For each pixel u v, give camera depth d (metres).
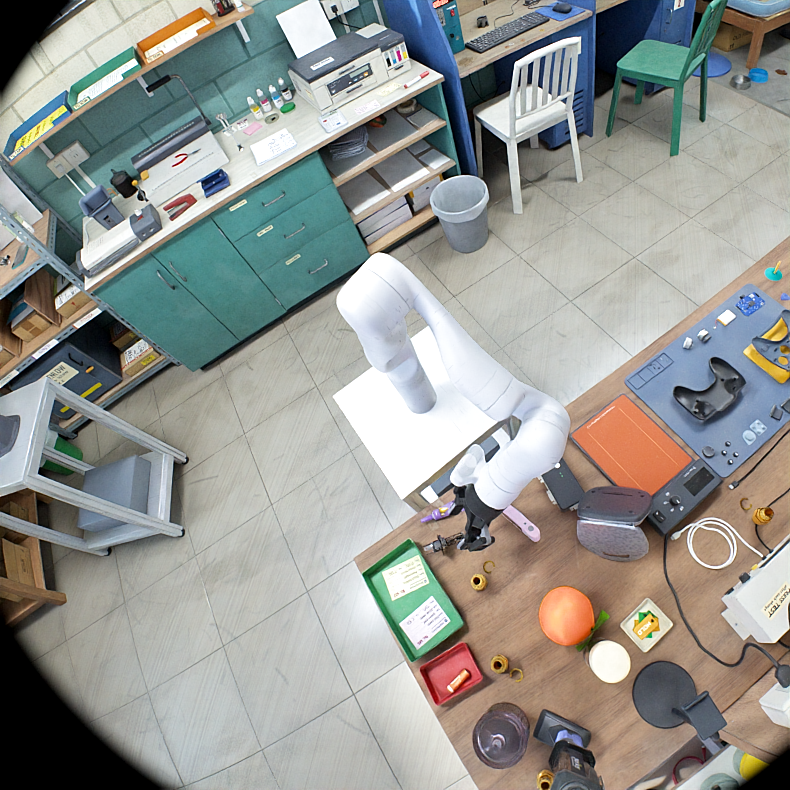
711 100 2.665
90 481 1.820
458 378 0.628
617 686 0.737
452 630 0.841
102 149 1.857
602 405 1.017
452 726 0.755
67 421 2.246
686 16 2.429
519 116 2.021
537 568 0.871
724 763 0.627
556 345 1.983
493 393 0.621
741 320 1.047
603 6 2.079
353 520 1.763
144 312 1.888
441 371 1.325
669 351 1.046
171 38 1.675
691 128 2.555
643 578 0.820
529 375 1.934
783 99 2.553
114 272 1.683
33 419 1.325
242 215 1.856
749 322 1.039
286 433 2.037
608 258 2.172
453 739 0.743
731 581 0.781
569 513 0.912
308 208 2.005
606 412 0.996
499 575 0.879
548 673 0.771
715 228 2.135
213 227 1.819
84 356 2.071
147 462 1.899
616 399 1.007
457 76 1.952
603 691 0.737
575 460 0.965
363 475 1.854
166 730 1.454
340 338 2.261
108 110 1.767
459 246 2.345
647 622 0.772
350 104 1.930
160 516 1.788
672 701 0.698
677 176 2.368
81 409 1.547
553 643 0.796
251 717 1.446
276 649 1.560
